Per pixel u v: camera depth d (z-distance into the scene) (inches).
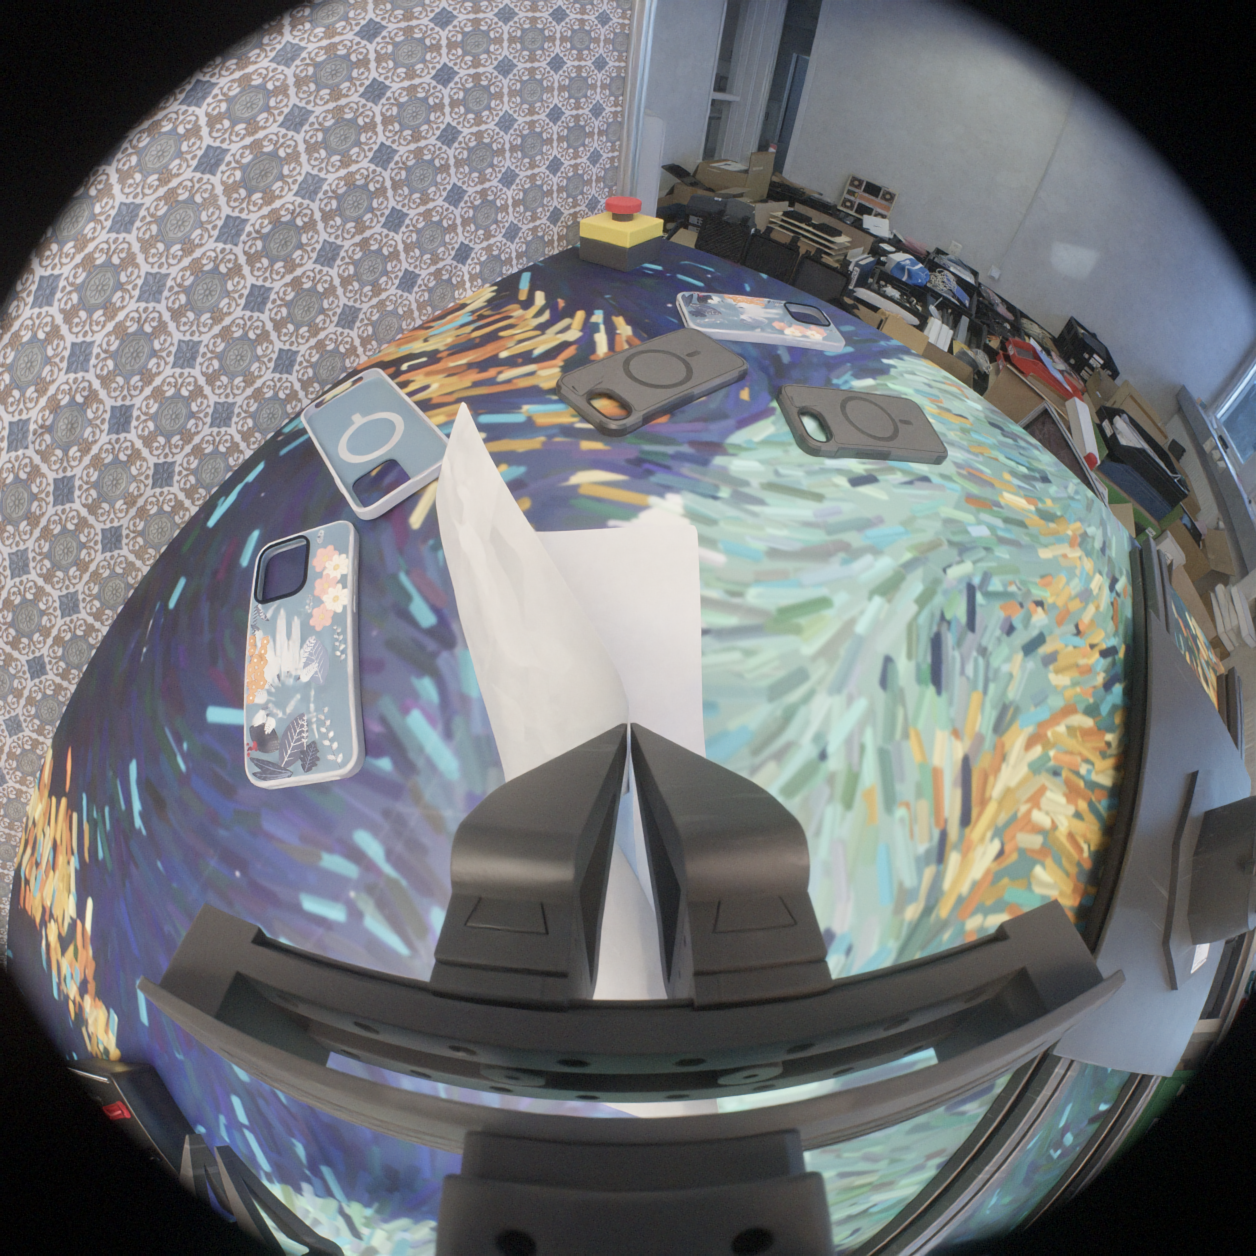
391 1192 4.45
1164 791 7.74
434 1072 2.11
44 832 5.99
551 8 5.76
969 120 50.90
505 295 16.08
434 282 14.19
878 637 11.00
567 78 9.71
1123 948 5.94
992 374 71.60
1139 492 51.53
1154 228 32.62
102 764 7.69
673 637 9.53
